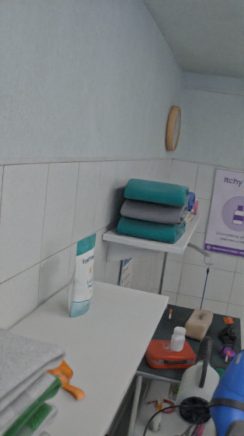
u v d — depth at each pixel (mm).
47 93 847
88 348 815
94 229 1352
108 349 822
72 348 806
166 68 2095
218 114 2682
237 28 1580
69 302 957
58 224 1042
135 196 1411
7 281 820
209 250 2837
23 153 798
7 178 753
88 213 1263
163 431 2166
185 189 1417
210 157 2746
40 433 514
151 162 2116
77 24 920
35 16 728
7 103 703
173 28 1727
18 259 854
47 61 816
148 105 1824
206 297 2912
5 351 477
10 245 810
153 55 1750
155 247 1393
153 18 1621
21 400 427
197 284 2916
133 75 1487
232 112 2653
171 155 2783
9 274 824
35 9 722
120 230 1446
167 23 1665
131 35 1367
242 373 862
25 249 880
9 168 754
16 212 812
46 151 899
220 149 2718
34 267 941
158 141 2217
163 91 2119
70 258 1173
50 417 553
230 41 1788
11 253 819
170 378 1892
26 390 446
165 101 2225
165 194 1392
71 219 1128
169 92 2303
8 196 769
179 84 2626
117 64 1277
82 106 1057
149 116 1884
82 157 1125
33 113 806
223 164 2729
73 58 939
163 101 2166
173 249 1376
